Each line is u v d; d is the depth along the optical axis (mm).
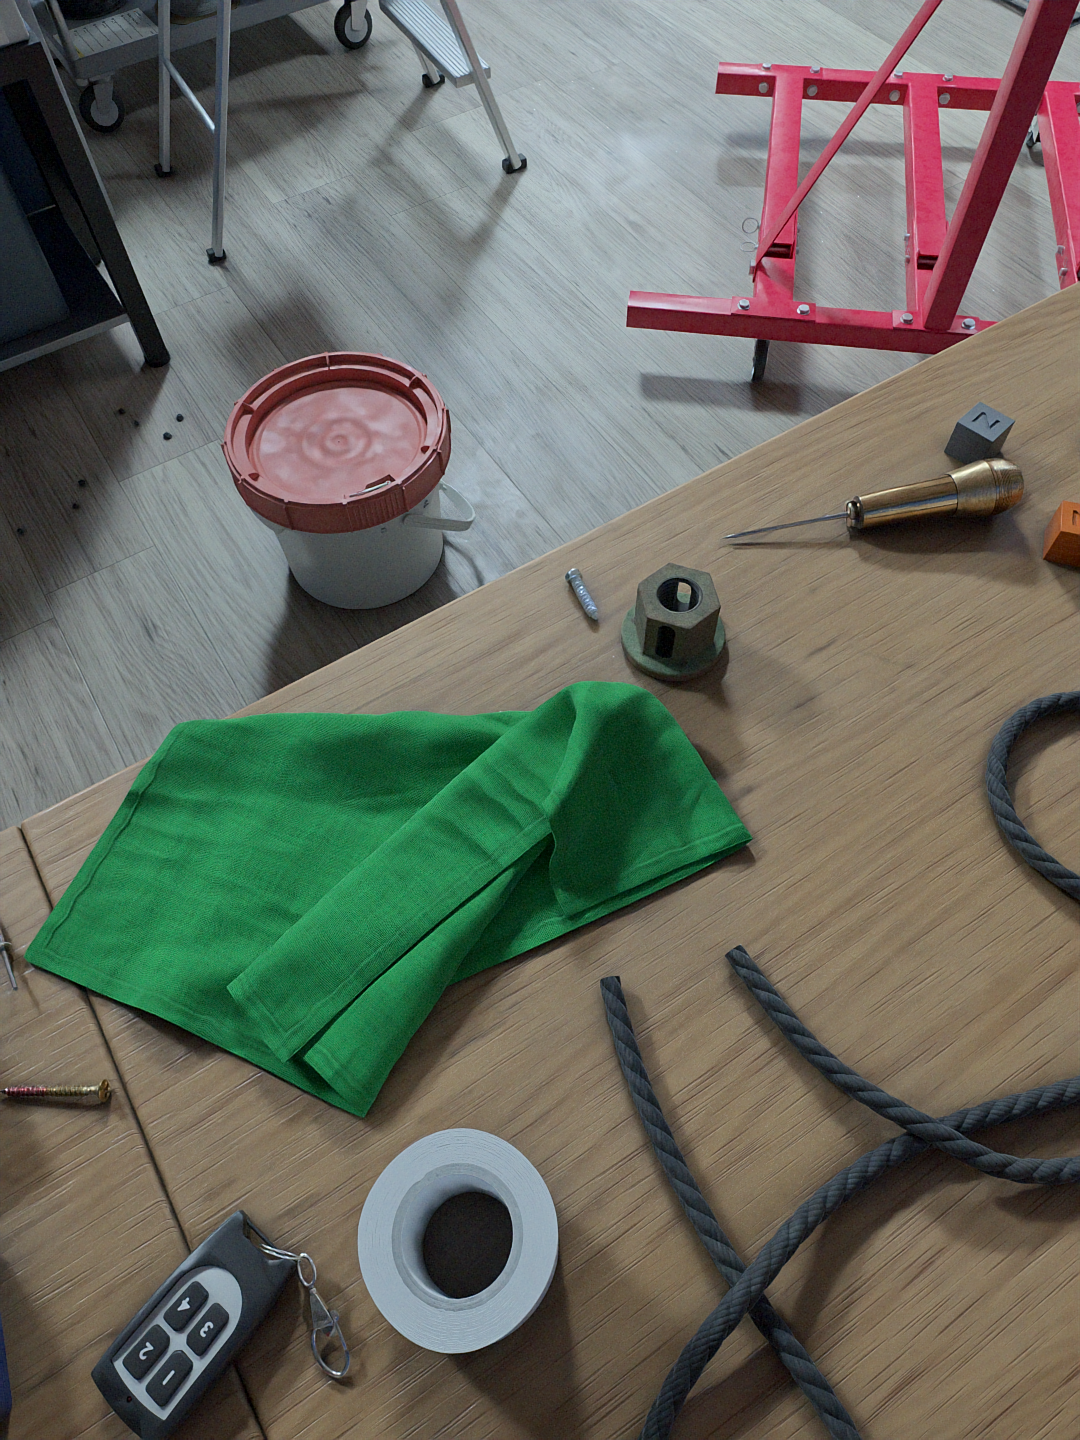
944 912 381
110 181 2229
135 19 2296
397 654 449
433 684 441
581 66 2425
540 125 2297
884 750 417
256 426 1472
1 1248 331
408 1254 292
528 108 2335
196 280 2038
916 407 521
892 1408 302
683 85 2368
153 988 365
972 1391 303
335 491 1401
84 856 403
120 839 404
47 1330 318
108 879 395
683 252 2041
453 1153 295
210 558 1656
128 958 378
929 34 2457
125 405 1852
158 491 1738
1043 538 473
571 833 382
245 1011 356
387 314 1966
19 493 1745
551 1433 301
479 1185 313
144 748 1472
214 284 2030
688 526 483
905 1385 305
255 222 2135
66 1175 342
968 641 444
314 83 2419
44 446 1803
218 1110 351
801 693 433
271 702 438
